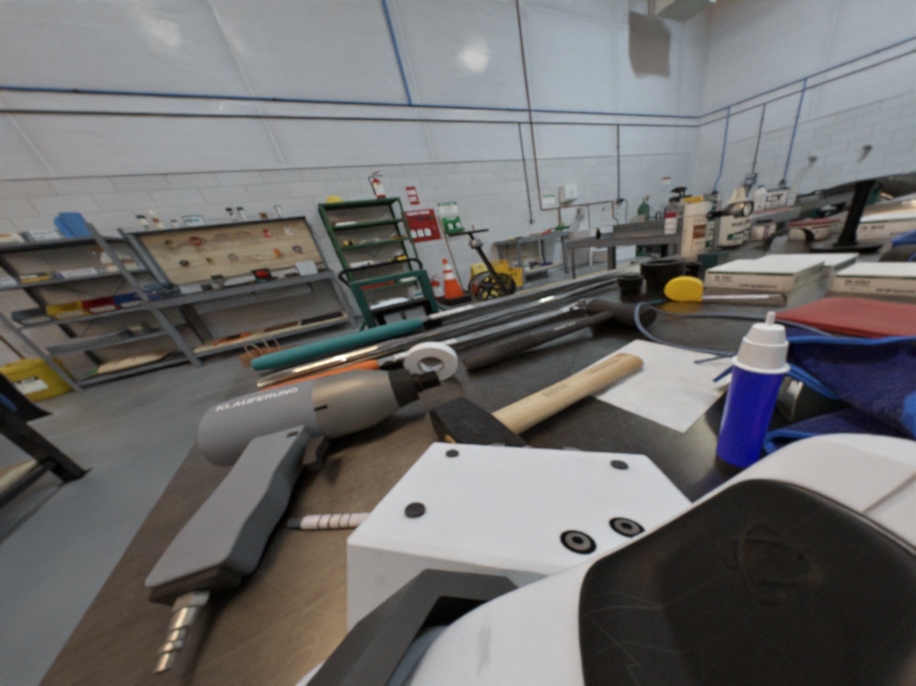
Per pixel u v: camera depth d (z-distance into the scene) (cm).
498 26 371.1
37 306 265.8
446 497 8.9
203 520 18.9
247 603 16.6
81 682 14.3
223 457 25.3
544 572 6.0
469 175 411.2
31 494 130.4
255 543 18.9
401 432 29.8
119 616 16.9
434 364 45.1
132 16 242.4
